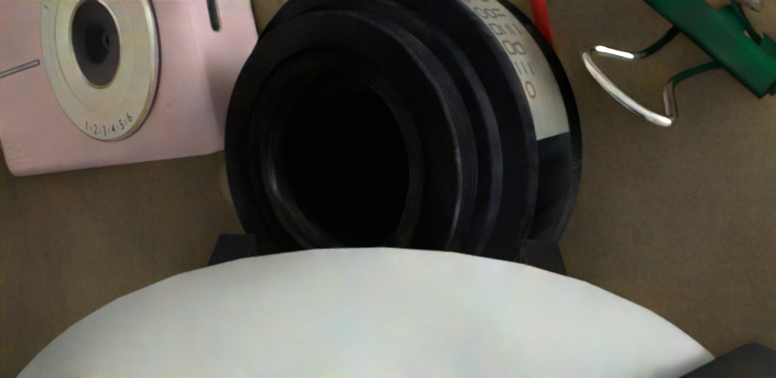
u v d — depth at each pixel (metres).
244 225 0.151
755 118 0.125
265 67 0.141
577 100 0.143
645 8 0.133
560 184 0.135
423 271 0.062
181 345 0.055
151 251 0.226
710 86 0.128
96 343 0.059
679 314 0.138
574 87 0.143
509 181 0.127
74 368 0.057
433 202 0.125
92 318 0.066
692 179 0.133
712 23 0.112
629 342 0.058
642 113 0.101
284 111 0.147
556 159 0.132
